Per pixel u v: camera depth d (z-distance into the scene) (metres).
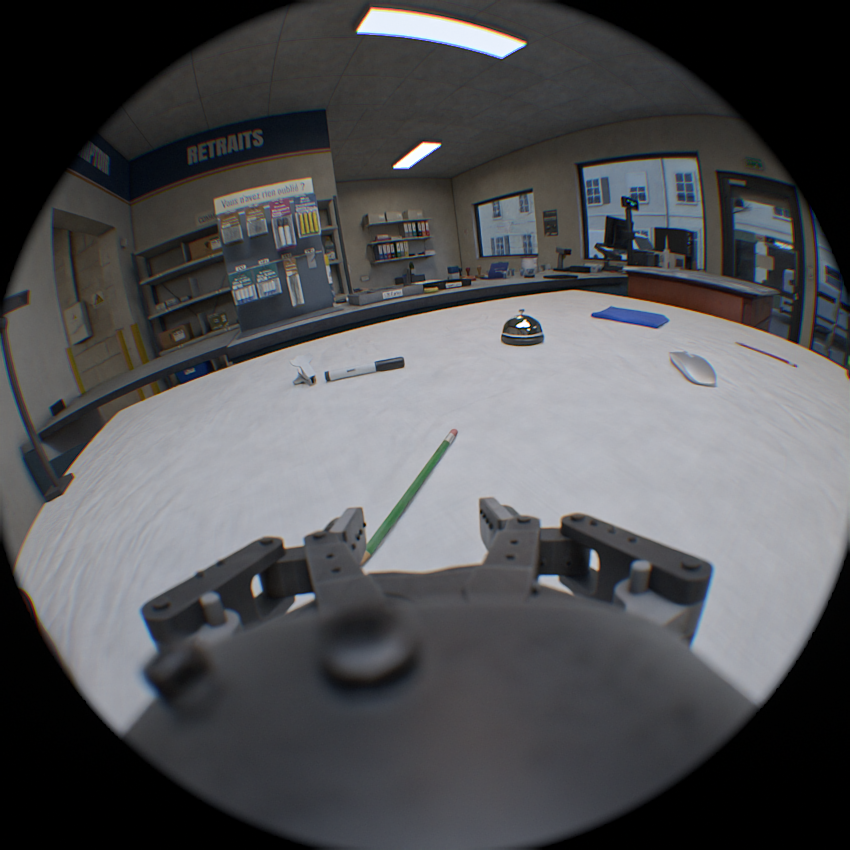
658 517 0.180
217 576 0.068
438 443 0.306
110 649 0.107
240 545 0.209
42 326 0.691
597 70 1.284
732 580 0.118
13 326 0.444
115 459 0.370
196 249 1.957
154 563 0.188
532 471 0.250
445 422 0.341
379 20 0.808
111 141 0.868
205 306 2.449
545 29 0.863
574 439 0.280
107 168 1.016
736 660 0.076
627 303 0.919
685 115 1.468
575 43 0.958
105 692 0.074
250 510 0.246
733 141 1.172
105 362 2.074
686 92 1.021
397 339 0.709
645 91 1.361
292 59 1.098
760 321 0.849
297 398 0.466
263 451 0.334
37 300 0.617
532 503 0.219
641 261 1.852
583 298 1.031
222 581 0.066
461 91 2.037
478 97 2.167
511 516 0.114
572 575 0.095
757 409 0.264
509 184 4.421
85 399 0.809
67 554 0.178
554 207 3.892
